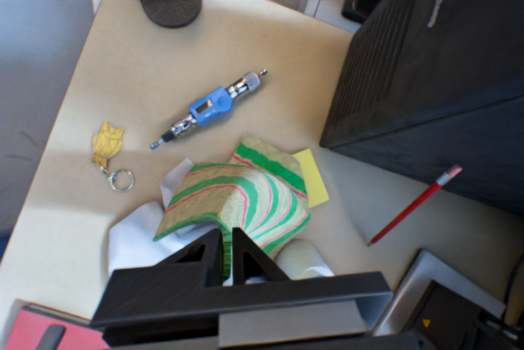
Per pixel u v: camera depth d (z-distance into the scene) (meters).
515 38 0.100
